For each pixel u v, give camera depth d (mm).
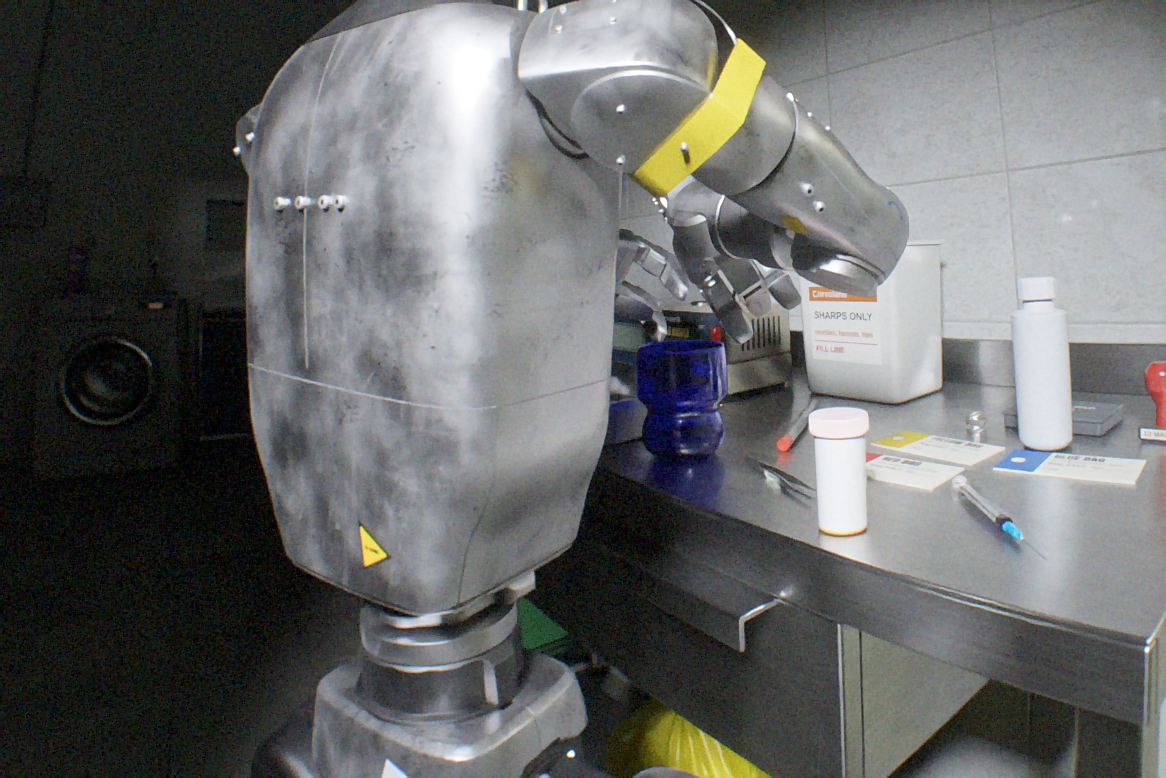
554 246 309
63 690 1115
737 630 385
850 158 383
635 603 517
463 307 267
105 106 2984
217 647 1319
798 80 1163
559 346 307
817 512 442
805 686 383
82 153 2877
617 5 315
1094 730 281
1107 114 785
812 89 1138
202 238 3258
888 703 395
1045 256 824
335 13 3969
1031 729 739
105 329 2496
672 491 494
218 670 1231
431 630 294
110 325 2514
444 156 275
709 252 521
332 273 288
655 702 761
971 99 921
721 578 442
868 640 391
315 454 286
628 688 1343
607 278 349
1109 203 773
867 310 797
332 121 300
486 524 268
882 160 1020
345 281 283
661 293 1384
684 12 322
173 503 2201
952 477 496
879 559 362
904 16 1016
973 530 393
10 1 2691
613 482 542
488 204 277
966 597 312
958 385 851
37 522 1865
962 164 922
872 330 789
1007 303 853
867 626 351
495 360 270
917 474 504
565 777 285
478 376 265
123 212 2984
